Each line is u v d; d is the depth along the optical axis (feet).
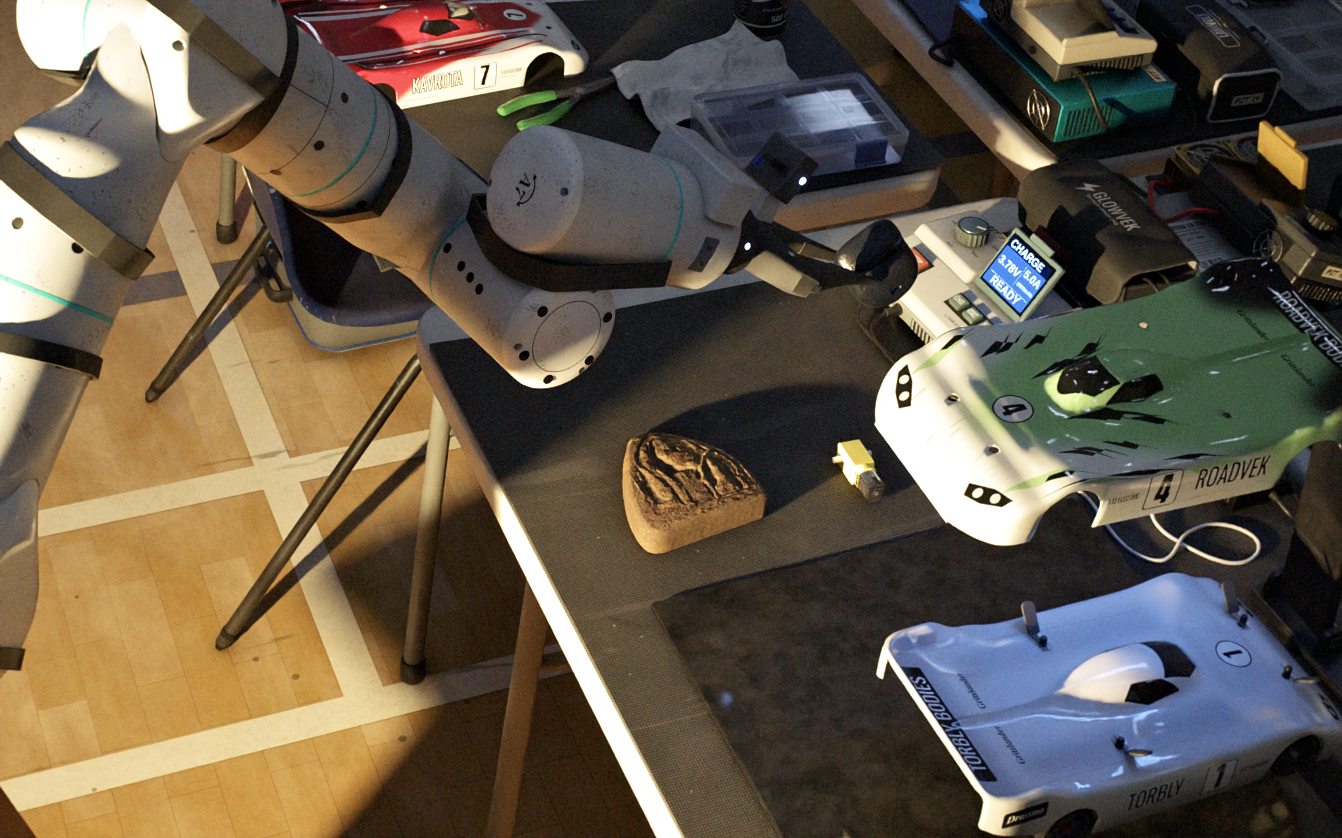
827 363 6.727
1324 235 6.910
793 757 5.423
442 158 5.378
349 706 8.652
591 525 6.076
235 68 4.496
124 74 4.443
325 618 9.027
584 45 8.169
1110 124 7.842
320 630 8.971
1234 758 5.111
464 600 9.166
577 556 5.973
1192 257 6.701
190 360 10.315
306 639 8.930
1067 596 5.944
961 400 4.897
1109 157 7.803
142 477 9.645
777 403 6.556
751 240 5.685
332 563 9.287
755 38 8.244
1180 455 4.756
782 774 5.377
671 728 5.499
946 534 6.112
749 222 5.689
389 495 9.655
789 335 6.827
